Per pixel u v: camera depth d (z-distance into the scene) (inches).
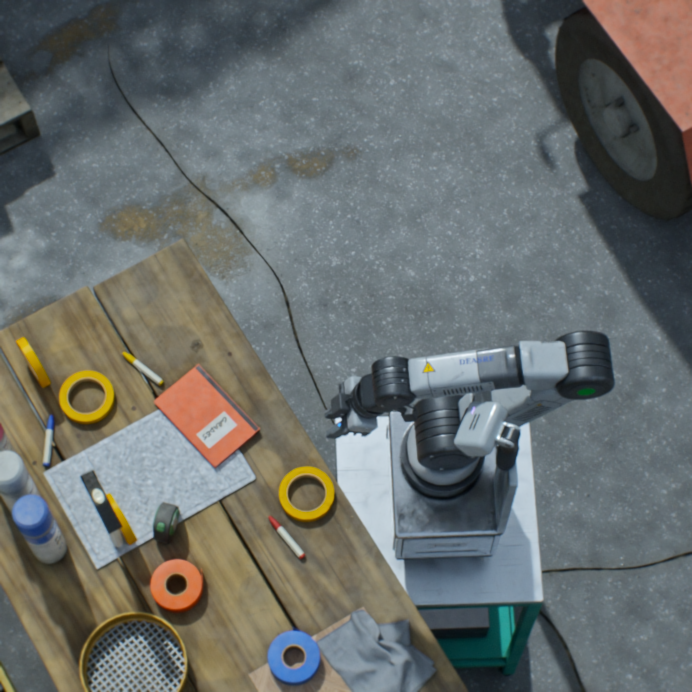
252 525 140.14
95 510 140.44
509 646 159.84
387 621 137.25
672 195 173.22
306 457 142.25
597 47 172.09
